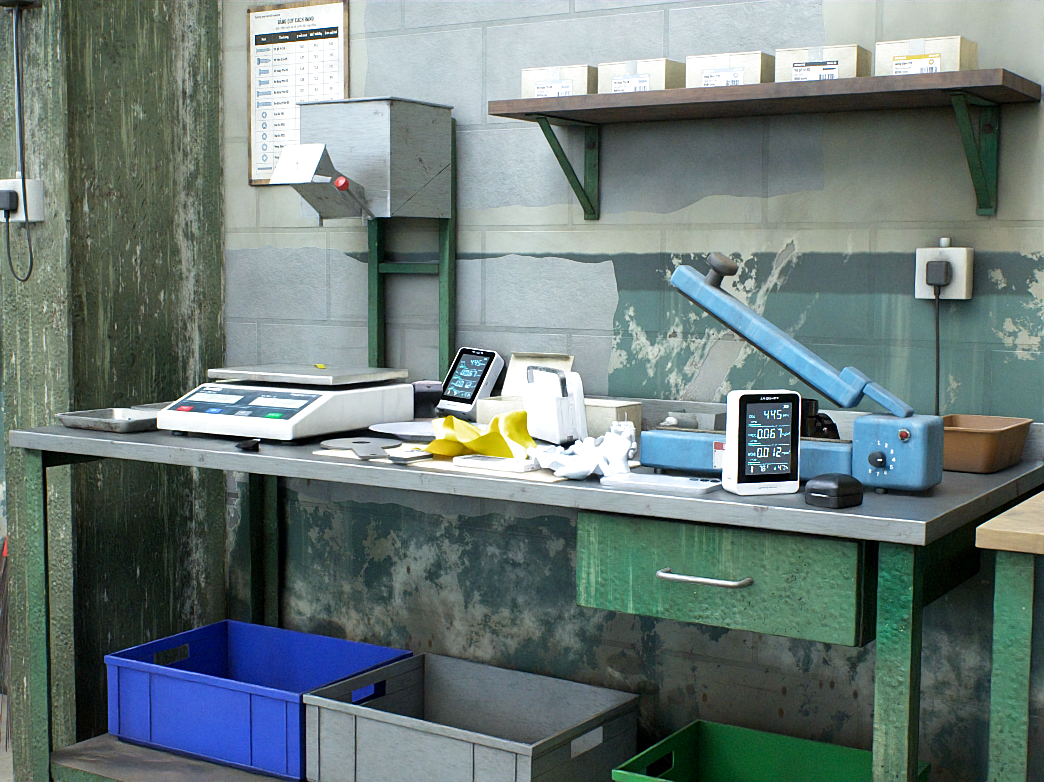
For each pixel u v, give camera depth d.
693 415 2.533
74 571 2.983
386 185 2.746
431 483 2.188
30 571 2.720
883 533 1.822
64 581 2.994
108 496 3.174
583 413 2.484
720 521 1.940
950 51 2.244
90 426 2.692
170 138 3.272
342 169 2.799
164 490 3.313
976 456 2.198
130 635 3.250
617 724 2.548
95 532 3.149
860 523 1.837
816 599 1.899
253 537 3.234
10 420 3.047
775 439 1.992
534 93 2.643
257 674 3.092
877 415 2.031
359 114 2.768
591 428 2.617
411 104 2.784
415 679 2.846
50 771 2.737
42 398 2.989
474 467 2.212
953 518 1.894
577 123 2.722
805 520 1.876
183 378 3.345
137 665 2.793
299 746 2.603
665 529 2.009
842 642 1.885
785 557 1.918
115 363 3.171
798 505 1.910
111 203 3.138
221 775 2.667
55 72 2.898
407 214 2.792
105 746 2.822
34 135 2.944
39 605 2.714
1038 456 2.366
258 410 2.548
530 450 2.199
